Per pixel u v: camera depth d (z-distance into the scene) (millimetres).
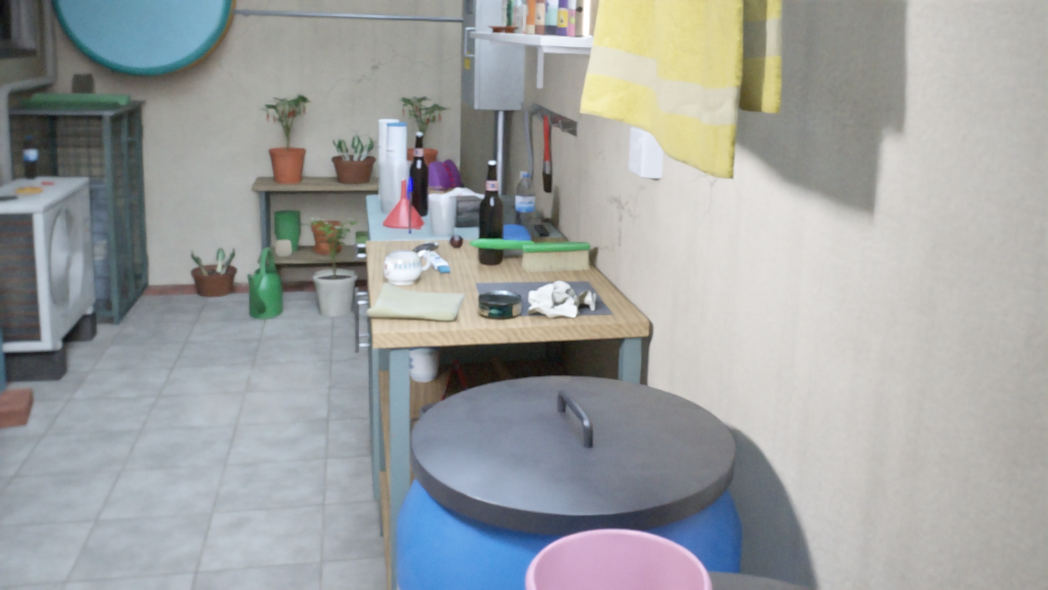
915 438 973
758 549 1353
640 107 1324
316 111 4794
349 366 3726
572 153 2479
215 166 4715
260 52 4674
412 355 2319
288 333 4088
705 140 1072
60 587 2176
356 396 3427
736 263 1430
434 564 1136
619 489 1116
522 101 3176
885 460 1028
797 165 1232
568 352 2538
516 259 2251
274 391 3436
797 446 1234
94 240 4080
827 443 1156
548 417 1306
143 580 2227
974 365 879
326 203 4887
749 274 1383
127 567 2276
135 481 2710
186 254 4753
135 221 4663
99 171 4579
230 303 4485
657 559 788
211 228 4762
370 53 4811
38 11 4313
